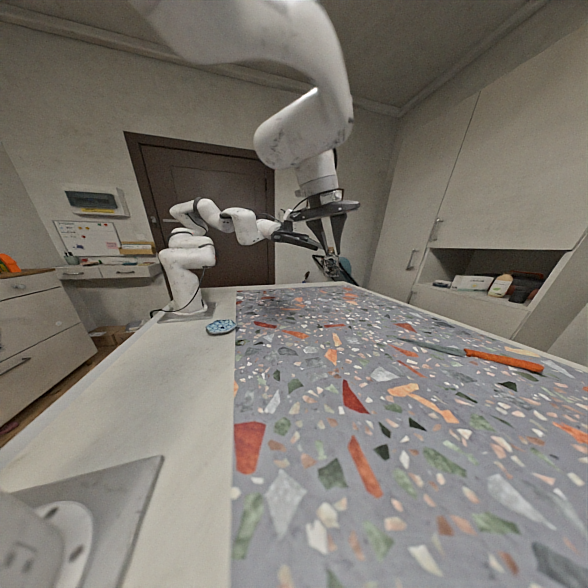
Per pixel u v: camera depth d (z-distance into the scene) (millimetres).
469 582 140
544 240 640
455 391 324
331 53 156
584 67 542
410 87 1328
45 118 1094
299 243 464
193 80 1187
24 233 1165
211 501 183
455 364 398
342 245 1976
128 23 962
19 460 216
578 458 223
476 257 1148
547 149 617
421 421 267
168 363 393
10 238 1091
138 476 194
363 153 1642
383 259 1361
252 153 1420
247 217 515
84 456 220
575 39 552
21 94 1037
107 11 913
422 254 1069
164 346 457
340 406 291
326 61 156
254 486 193
